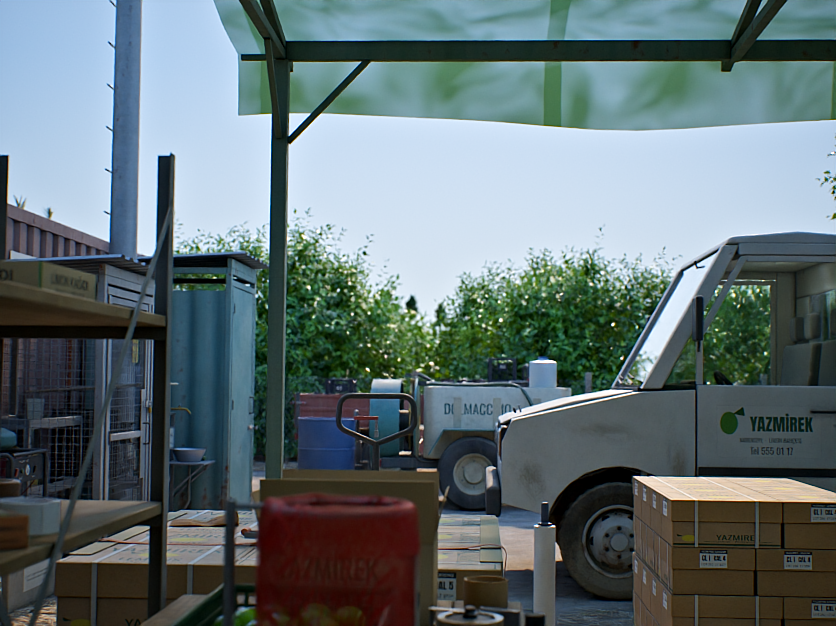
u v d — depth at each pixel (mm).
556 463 7593
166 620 2231
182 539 3380
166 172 2546
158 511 2454
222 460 10574
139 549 3169
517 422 7618
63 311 1988
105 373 7874
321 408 15527
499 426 8521
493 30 6447
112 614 2930
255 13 5760
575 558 7553
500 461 8045
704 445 7555
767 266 8965
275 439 6462
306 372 21262
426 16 6298
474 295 26897
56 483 8404
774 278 9360
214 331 10662
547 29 6442
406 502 1576
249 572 2918
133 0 10034
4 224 2557
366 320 21104
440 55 6541
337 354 20920
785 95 6725
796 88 6727
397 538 1502
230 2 6245
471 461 12870
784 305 9346
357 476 2452
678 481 5668
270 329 6493
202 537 3428
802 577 4717
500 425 8123
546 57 6513
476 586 2378
